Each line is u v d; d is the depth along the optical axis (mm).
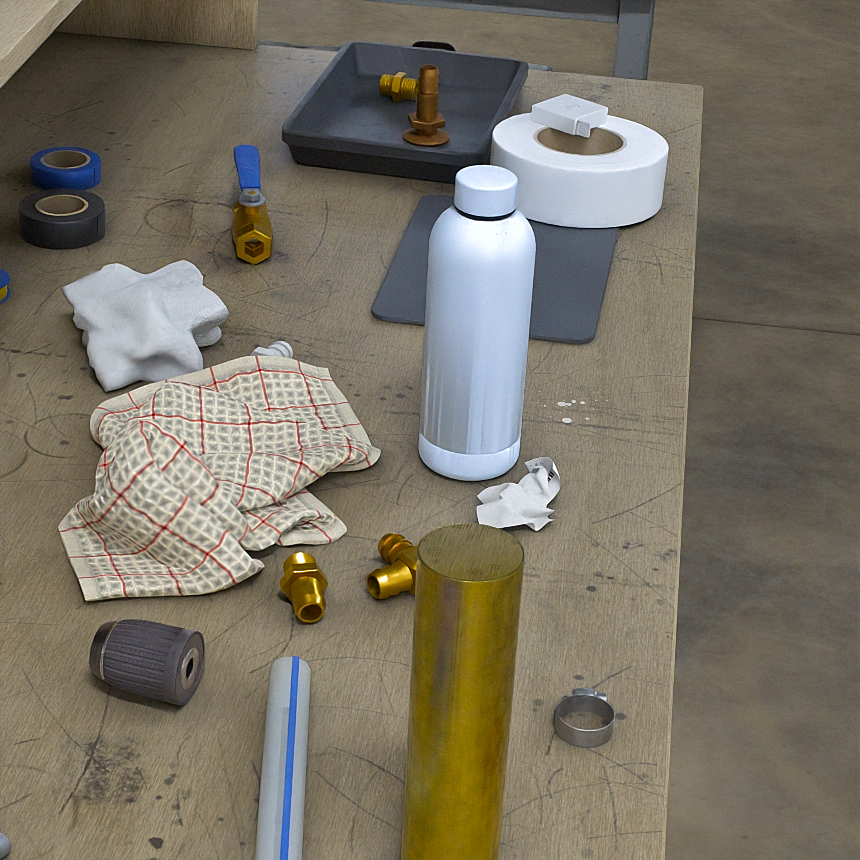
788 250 3920
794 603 2861
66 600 1227
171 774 1091
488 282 1290
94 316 1475
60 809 1062
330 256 1674
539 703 1161
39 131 1883
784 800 2485
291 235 1707
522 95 2028
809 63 4886
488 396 1333
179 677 1125
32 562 1261
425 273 1645
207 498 1246
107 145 1861
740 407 3357
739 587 2890
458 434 1348
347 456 1351
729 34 5047
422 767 972
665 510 1351
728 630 2796
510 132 1784
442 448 1358
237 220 1664
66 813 1059
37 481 1345
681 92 2058
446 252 1291
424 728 961
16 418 1416
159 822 1057
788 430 3297
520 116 1825
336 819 1065
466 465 1358
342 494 1349
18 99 1951
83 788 1077
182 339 1457
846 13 5244
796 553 2975
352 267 1658
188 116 1934
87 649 1185
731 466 3187
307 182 1808
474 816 981
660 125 1974
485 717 952
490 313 1302
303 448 1357
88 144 1861
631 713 1157
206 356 1510
